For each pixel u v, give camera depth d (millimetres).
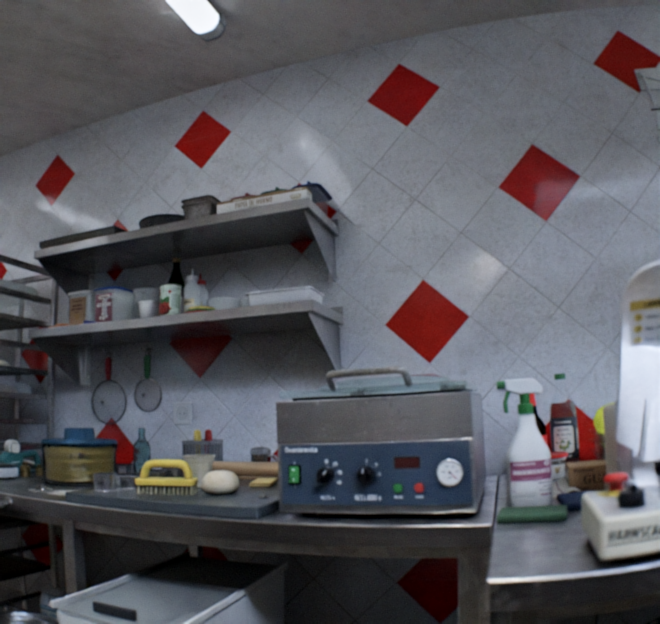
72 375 2192
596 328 1590
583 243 1653
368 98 2038
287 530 1069
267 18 1909
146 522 1189
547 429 1587
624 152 1649
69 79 2190
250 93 2243
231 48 2078
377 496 1053
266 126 2179
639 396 739
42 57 2015
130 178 2392
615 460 949
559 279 1662
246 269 2081
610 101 1694
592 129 1704
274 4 1835
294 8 1860
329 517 1110
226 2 1811
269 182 2120
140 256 2122
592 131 1703
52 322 2288
